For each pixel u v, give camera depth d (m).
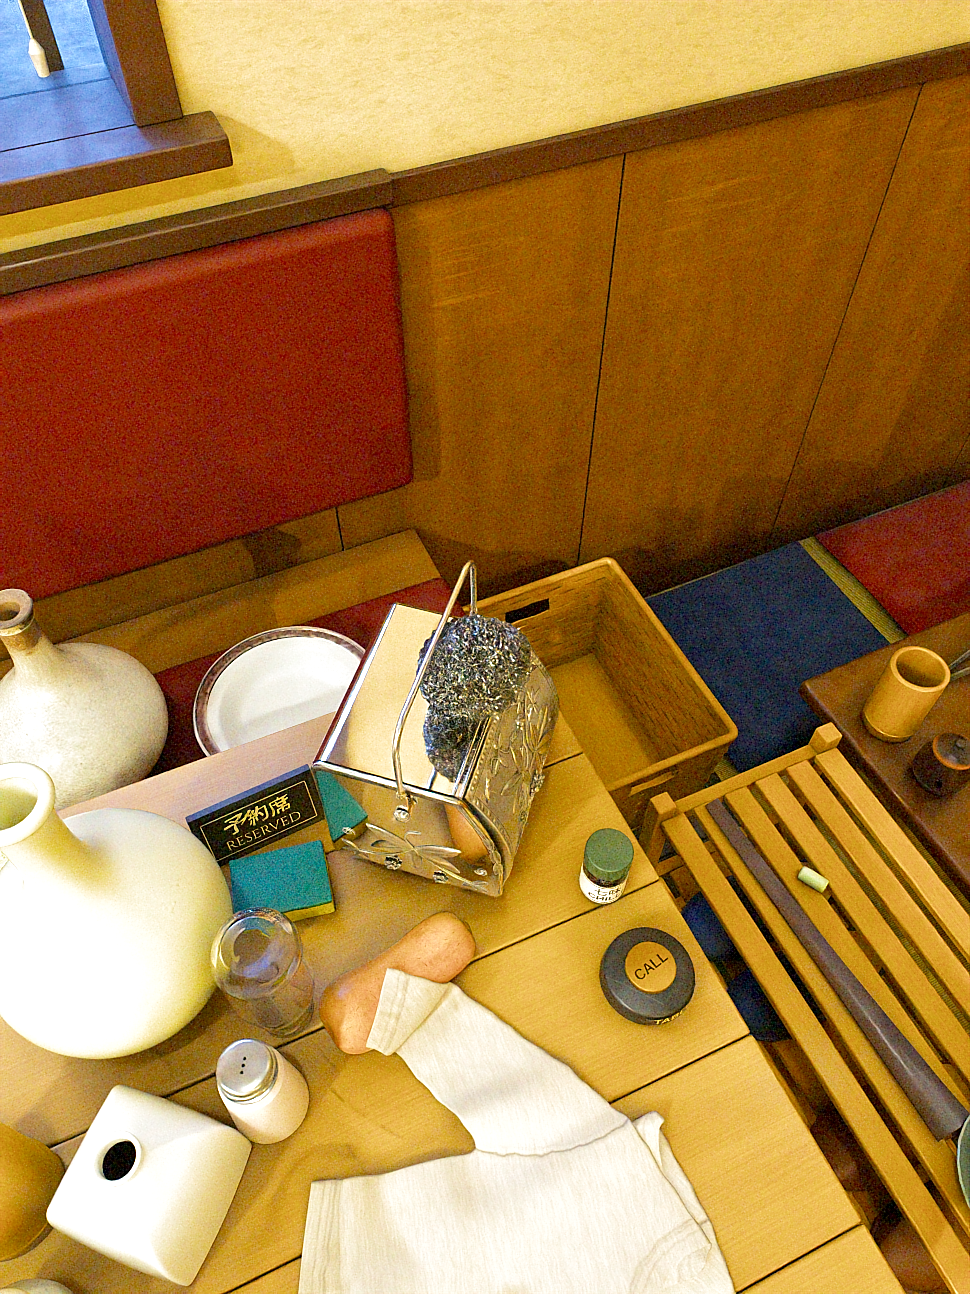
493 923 0.810
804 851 1.120
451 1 0.962
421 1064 0.740
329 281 1.076
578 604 1.724
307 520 1.400
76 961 0.628
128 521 1.204
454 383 1.325
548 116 1.095
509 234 1.187
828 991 1.022
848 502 1.995
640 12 1.050
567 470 1.556
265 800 0.829
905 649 1.279
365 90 0.991
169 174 0.914
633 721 1.751
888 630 1.877
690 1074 0.738
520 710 0.760
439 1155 0.706
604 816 0.869
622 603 1.675
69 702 1.047
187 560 1.361
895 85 1.249
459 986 0.779
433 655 0.684
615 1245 0.665
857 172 1.346
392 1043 0.719
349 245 1.054
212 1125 0.645
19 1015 0.640
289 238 1.029
